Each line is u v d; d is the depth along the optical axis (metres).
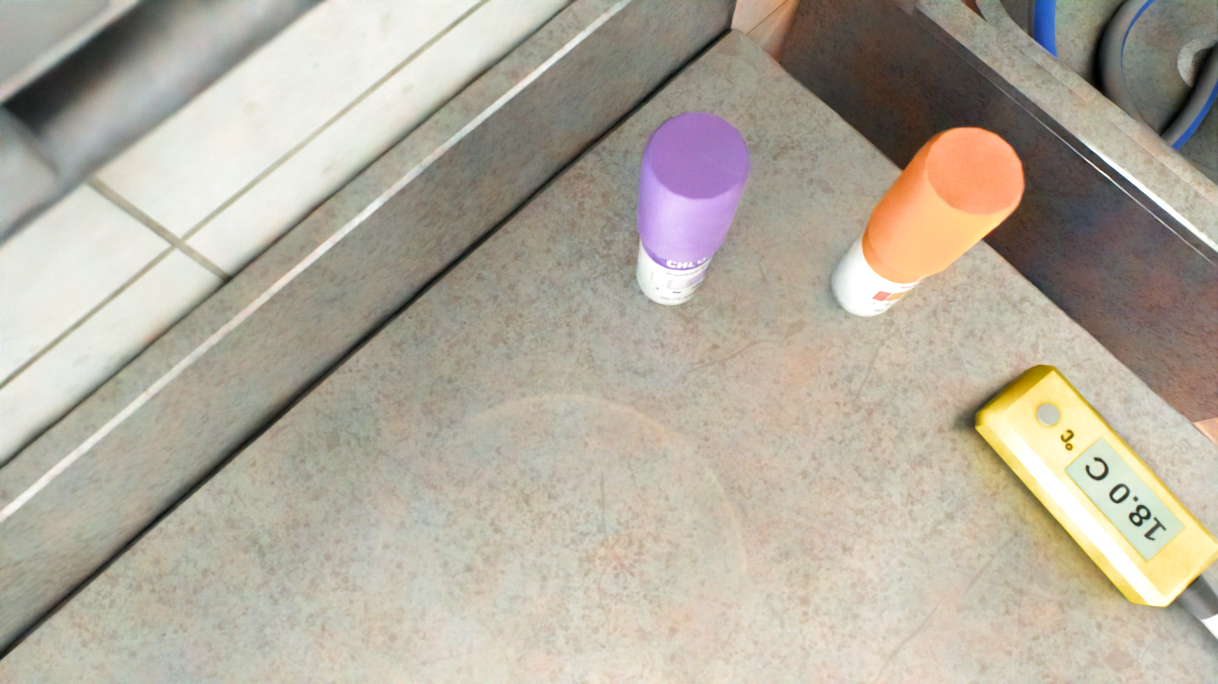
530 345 0.382
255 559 0.358
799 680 0.343
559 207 0.400
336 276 0.321
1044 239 0.512
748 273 0.391
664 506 0.363
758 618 0.350
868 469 0.366
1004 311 0.385
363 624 0.351
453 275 0.391
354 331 0.372
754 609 0.351
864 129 0.576
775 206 0.399
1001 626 0.348
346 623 0.351
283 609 0.352
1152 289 0.471
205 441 0.344
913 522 0.360
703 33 0.410
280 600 0.353
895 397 0.374
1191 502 0.361
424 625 0.350
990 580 0.353
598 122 0.398
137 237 0.252
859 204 0.399
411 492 0.365
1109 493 0.340
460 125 0.312
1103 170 0.434
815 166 0.405
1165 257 0.446
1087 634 0.347
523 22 0.320
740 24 0.495
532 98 0.330
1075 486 0.342
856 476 0.365
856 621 0.349
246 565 0.357
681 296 0.373
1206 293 0.442
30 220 0.156
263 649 0.348
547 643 0.348
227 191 0.267
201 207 0.263
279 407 0.374
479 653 0.347
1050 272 0.530
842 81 0.556
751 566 0.356
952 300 0.386
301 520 0.362
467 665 0.346
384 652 0.348
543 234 0.397
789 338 0.382
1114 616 0.349
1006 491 0.363
